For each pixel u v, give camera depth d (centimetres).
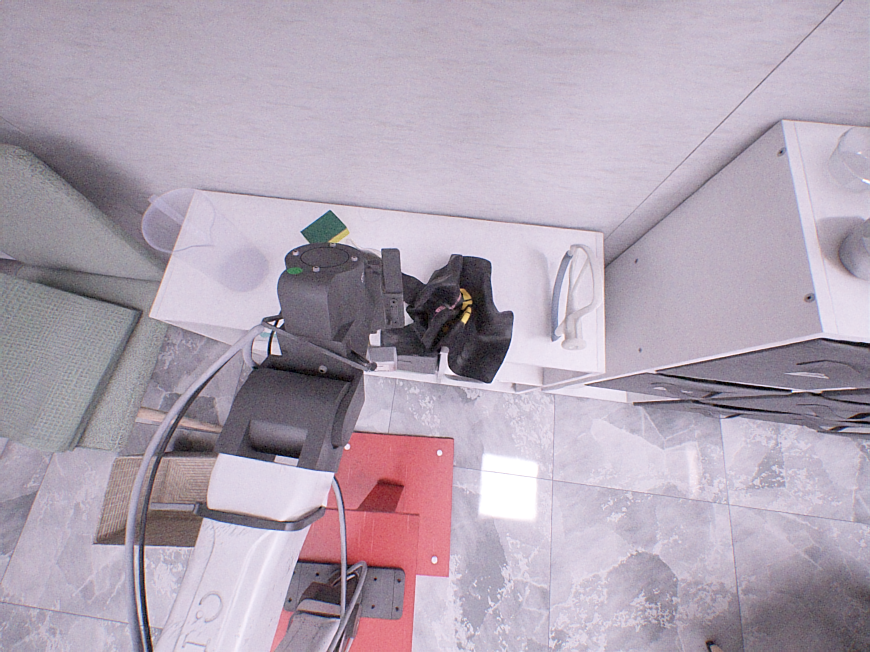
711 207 49.0
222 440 19.8
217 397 118.6
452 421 115.6
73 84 48.9
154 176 68.6
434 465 110.6
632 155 48.4
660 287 58.5
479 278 56.8
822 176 37.6
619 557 104.0
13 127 59.4
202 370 121.3
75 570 104.6
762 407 79.6
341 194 66.4
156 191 74.0
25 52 44.8
